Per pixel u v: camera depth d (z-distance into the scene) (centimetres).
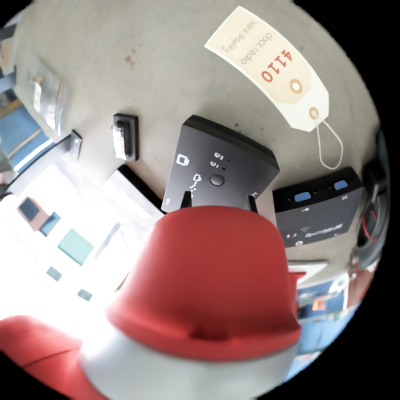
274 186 9.8
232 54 5.0
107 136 14.3
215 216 5.2
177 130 10.7
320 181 6.3
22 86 13.0
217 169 8.5
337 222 5.1
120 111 11.4
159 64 7.3
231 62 5.5
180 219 5.7
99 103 11.5
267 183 7.4
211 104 8.2
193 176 9.8
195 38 5.1
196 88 7.8
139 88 9.2
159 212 17.1
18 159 82.3
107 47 7.0
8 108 69.9
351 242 5.6
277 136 7.2
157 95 9.2
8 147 75.6
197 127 7.5
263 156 6.9
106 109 11.8
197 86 7.6
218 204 10.5
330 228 5.9
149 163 14.6
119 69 8.4
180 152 8.9
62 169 267.2
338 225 5.1
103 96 10.8
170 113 9.9
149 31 5.4
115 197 19.5
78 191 306.0
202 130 7.3
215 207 5.8
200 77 7.1
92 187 249.3
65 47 7.0
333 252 8.9
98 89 10.4
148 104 10.0
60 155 17.5
